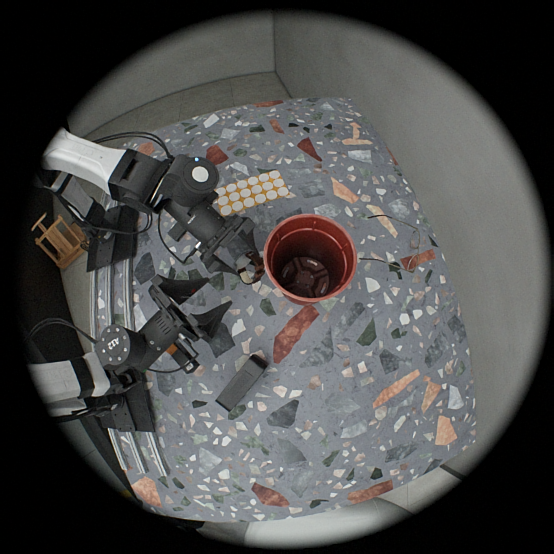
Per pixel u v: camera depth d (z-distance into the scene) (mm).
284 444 458
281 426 472
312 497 407
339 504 395
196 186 279
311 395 493
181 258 590
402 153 759
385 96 692
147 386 494
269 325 541
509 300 414
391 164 684
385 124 786
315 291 560
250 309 552
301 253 568
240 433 466
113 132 2004
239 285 568
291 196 640
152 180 291
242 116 759
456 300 549
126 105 2019
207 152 701
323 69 1083
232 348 526
